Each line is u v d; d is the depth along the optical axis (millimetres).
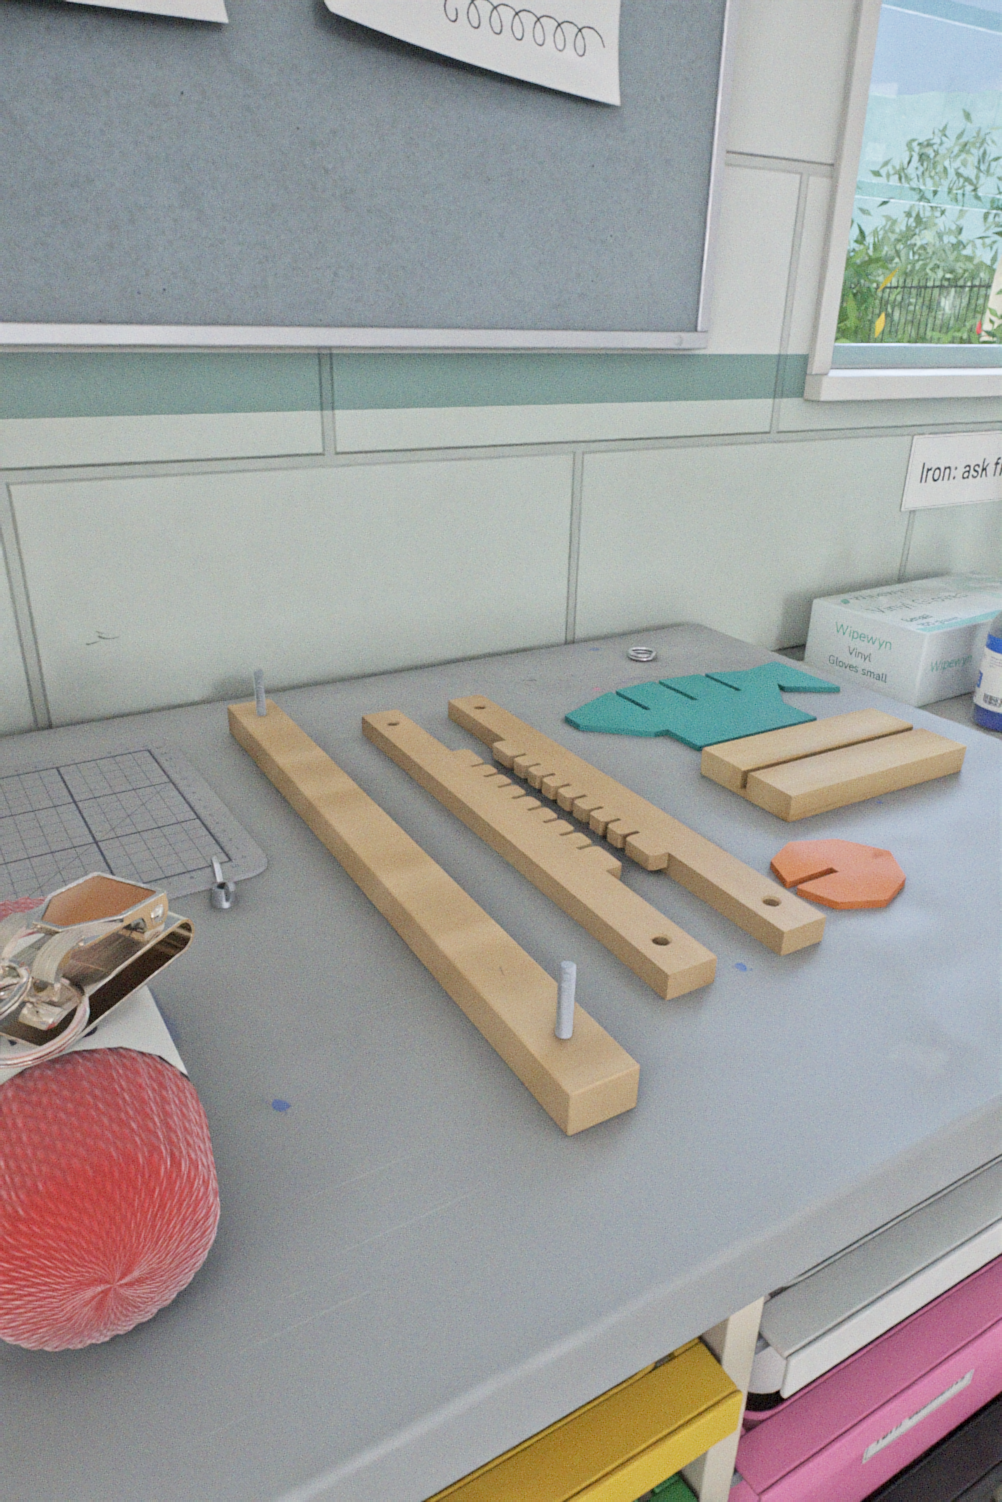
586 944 413
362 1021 366
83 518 595
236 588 657
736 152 730
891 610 851
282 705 658
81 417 575
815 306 818
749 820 519
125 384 580
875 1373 469
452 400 687
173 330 569
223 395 610
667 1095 334
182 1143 243
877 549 964
